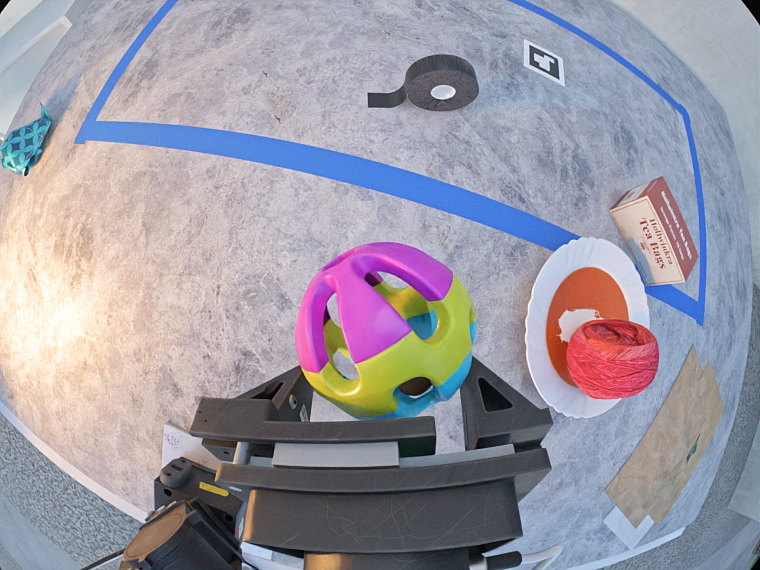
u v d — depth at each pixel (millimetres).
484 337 350
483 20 383
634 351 232
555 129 378
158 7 338
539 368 321
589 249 336
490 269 355
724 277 410
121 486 296
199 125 335
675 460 370
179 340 320
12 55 264
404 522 73
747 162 624
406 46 366
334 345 169
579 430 355
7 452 822
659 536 366
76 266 309
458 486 78
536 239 363
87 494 901
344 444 94
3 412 271
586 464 354
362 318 111
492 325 351
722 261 412
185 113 334
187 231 328
